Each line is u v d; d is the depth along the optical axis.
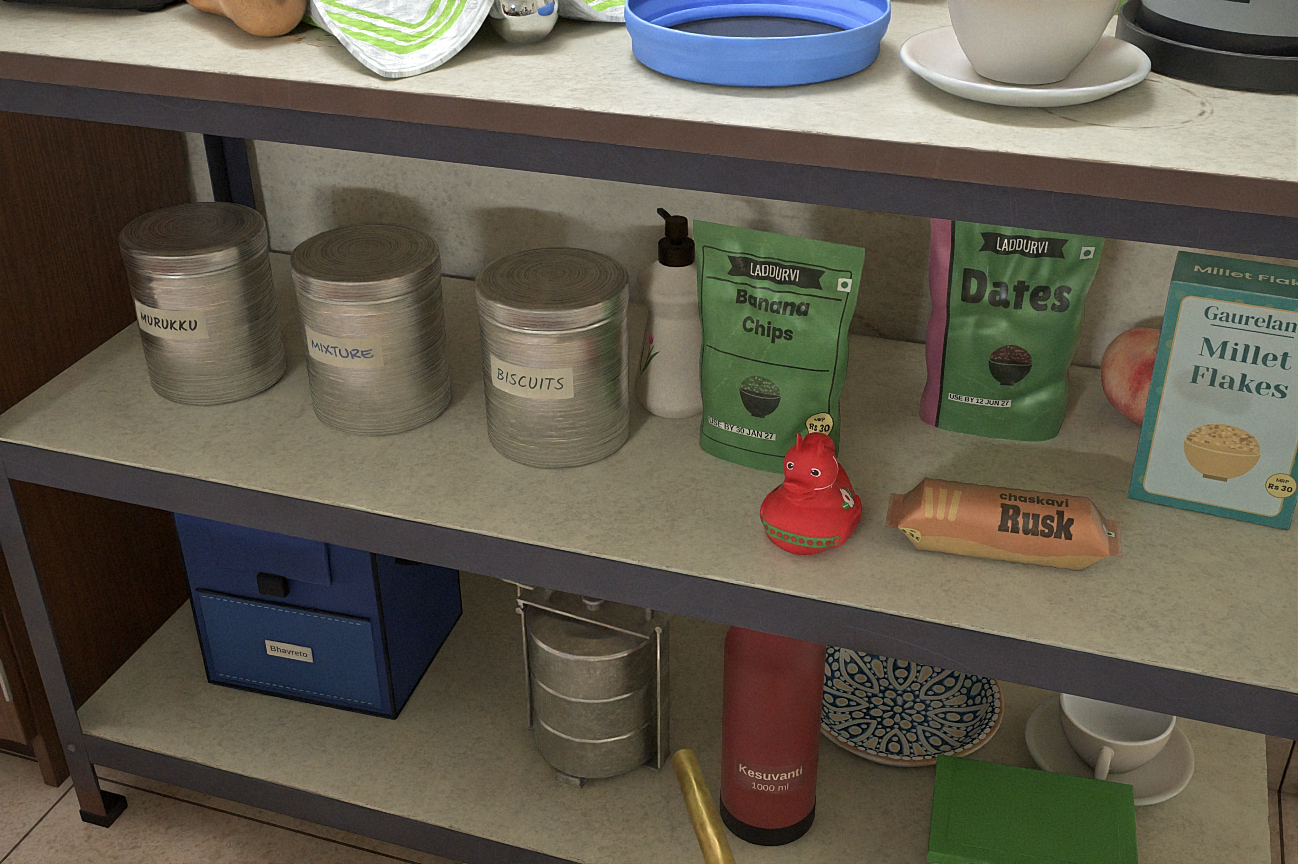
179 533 1.360
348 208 1.523
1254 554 1.063
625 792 1.326
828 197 0.865
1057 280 1.143
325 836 1.455
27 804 1.497
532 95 0.899
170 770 1.383
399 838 1.319
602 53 0.977
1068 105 0.856
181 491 1.181
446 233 1.498
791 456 1.039
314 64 0.962
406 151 0.946
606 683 1.267
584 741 1.302
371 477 1.166
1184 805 1.305
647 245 1.427
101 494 1.216
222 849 1.441
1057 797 1.232
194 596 1.399
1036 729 1.368
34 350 1.374
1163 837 1.272
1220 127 0.835
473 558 1.111
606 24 1.041
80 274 1.419
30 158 1.328
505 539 1.092
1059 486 1.145
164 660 1.495
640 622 1.281
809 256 1.082
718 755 1.366
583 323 1.107
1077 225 0.824
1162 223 0.807
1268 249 0.795
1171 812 1.298
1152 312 1.291
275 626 1.386
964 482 1.151
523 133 0.898
